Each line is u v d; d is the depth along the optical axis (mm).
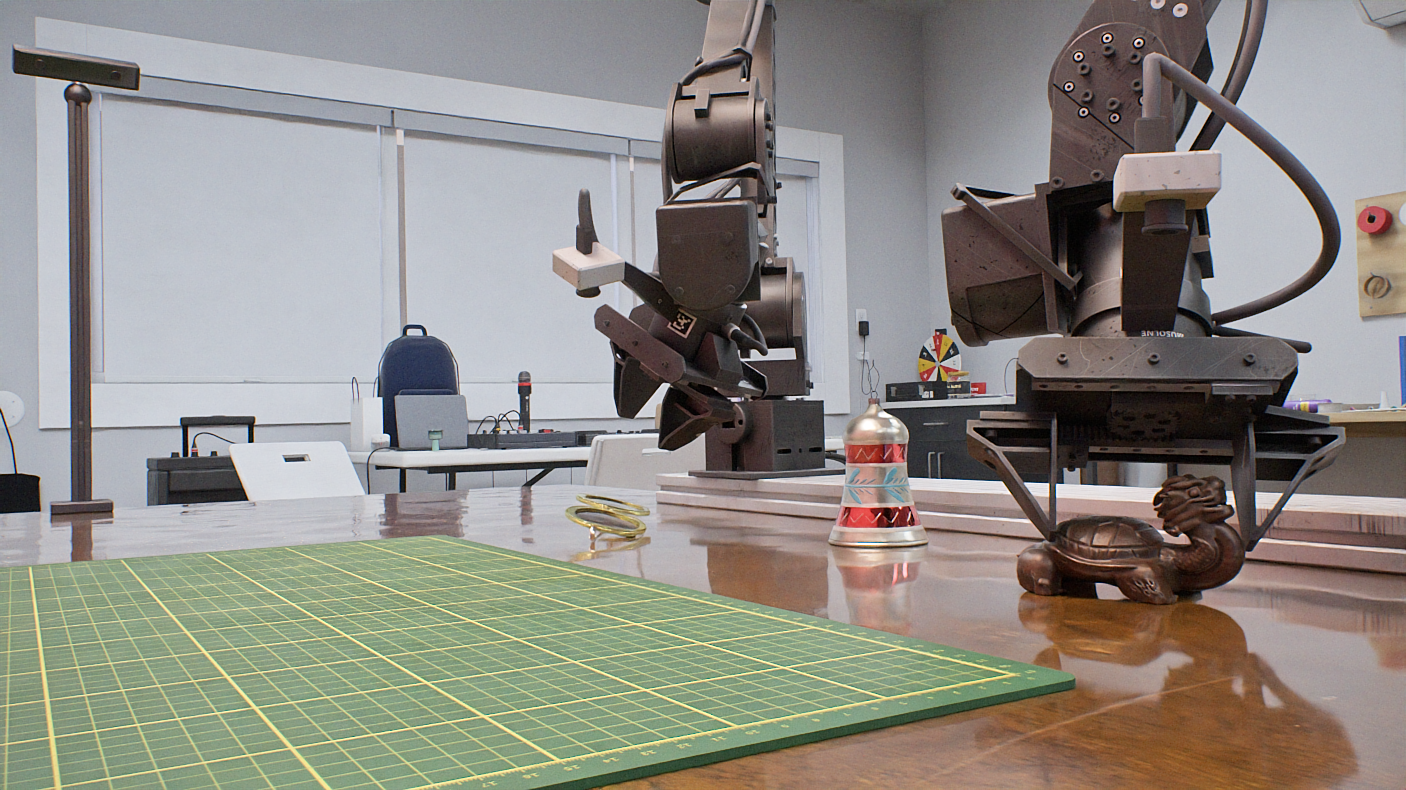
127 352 3998
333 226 4388
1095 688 333
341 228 4404
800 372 1047
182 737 293
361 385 4366
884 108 5830
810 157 5544
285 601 527
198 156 4147
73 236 1266
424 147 4604
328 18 4373
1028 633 420
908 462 5520
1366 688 327
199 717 314
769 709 307
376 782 251
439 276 4612
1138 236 477
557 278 4886
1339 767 255
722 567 635
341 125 4421
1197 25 519
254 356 4216
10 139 3811
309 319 4326
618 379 867
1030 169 5349
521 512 1092
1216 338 483
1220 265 4510
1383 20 3884
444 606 500
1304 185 446
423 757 270
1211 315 547
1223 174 4498
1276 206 4310
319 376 4330
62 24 3886
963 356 5733
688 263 734
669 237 734
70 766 270
